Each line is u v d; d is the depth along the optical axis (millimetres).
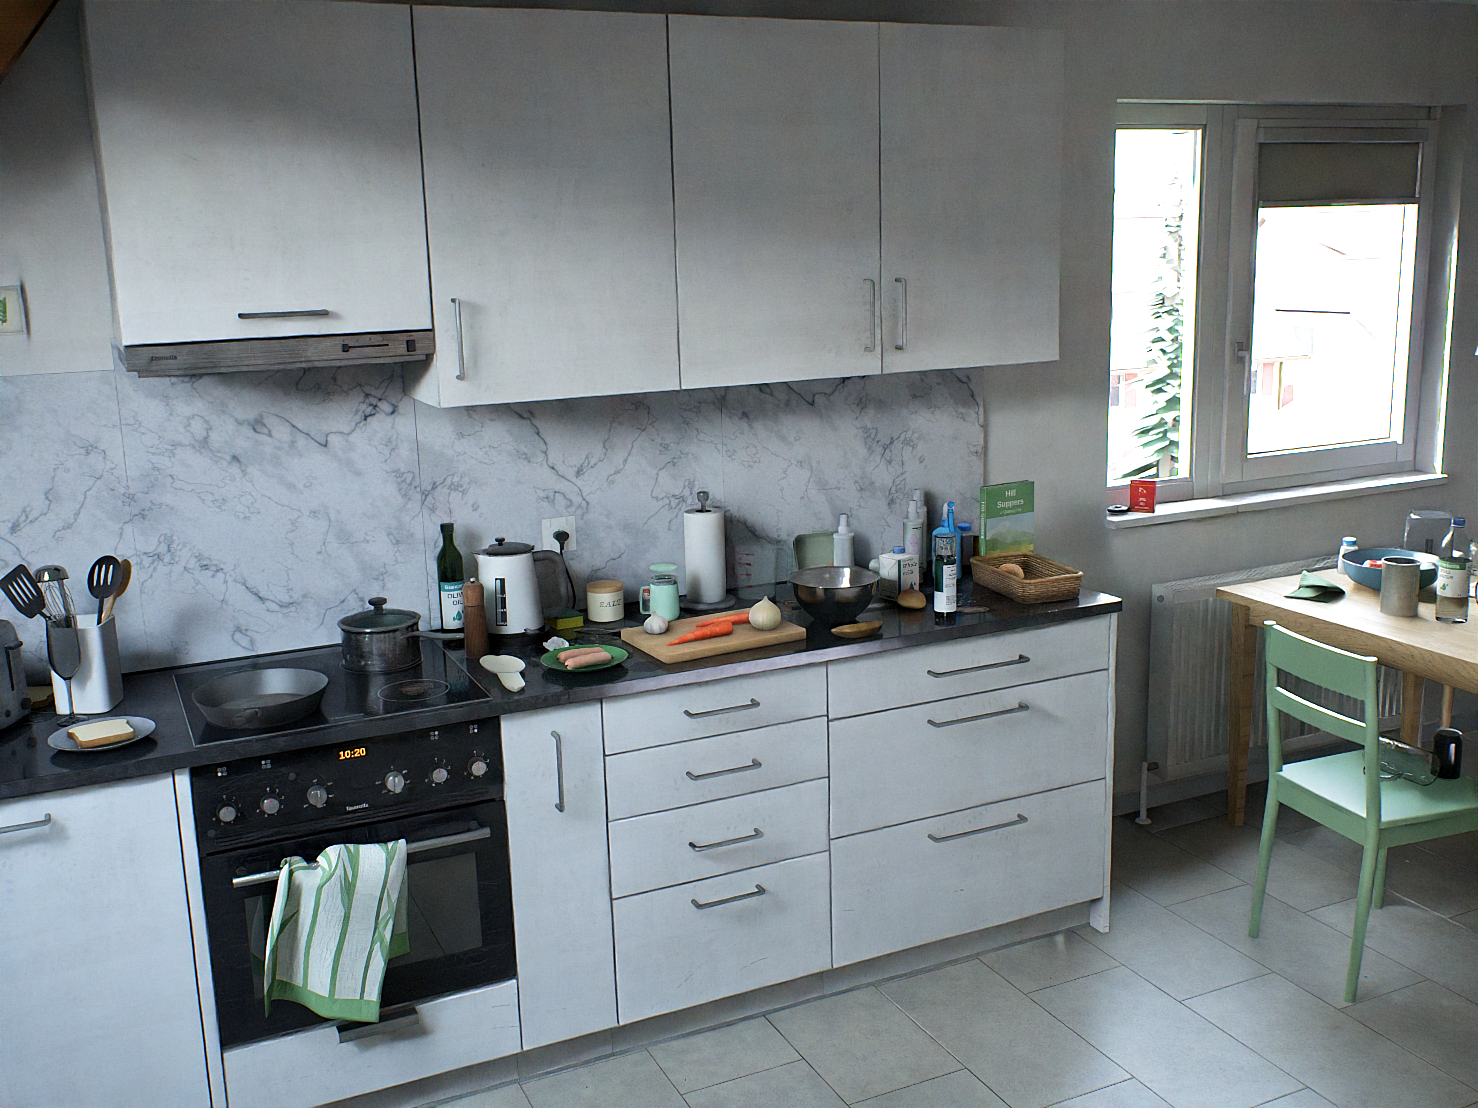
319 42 2841
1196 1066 3200
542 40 3024
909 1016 3436
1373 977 3551
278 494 3289
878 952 3508
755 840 3302
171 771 2726
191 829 2758
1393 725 4852
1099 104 4062
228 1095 2884
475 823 2986
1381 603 4021
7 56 2837
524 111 3035
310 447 3301
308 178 2877
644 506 3677
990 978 3597
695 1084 3186
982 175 3534
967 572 3938
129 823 2710
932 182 3478
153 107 2738
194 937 2797
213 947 2818
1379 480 4826
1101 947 3735
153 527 3189
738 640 3268
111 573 3169
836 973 3528
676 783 3189
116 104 2710
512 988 3108
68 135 2996
